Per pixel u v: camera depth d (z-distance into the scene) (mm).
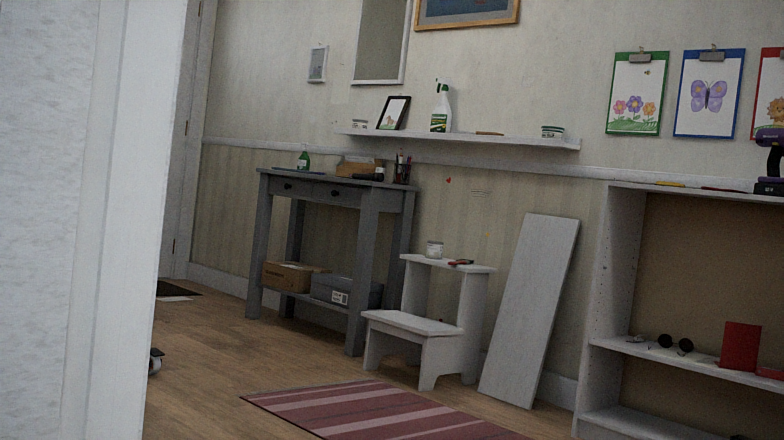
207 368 3039
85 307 936
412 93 3790
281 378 3027
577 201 3097
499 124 3398
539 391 3178
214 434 2310
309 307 4250
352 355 3523
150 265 989
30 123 820
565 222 3109
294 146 4433
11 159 810
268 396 2746
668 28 2855
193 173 5148
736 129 2657
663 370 2772
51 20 822
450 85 3525
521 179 3298
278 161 4548
